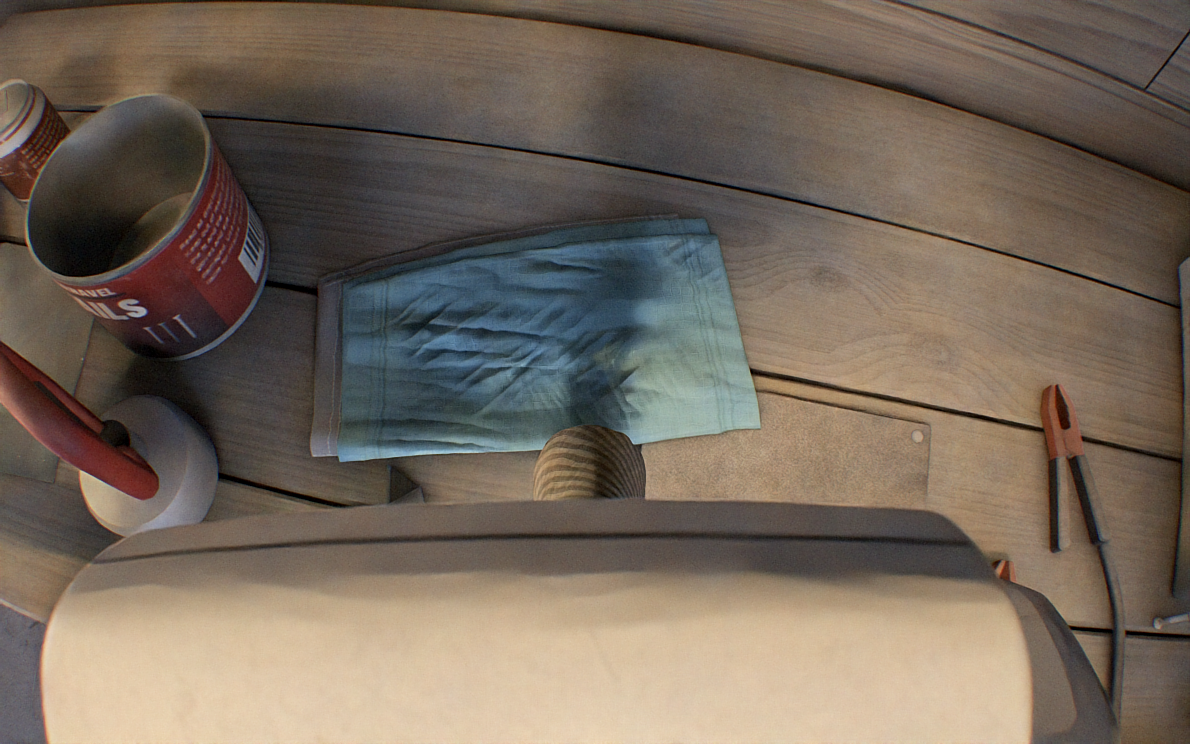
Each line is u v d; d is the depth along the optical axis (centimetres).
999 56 54.0
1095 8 46.3
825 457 48.3
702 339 50.0
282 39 59.0
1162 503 48.4
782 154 56.3
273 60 58.2
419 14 60.0
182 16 60.2
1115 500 48.4
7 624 119.5
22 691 115.4
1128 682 43.9
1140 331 52.9
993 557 46.9
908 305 52.5
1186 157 56.2
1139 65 49.5
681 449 48.1
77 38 59.7
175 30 59.6
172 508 42.2
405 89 57.2
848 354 51.1
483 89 57.3
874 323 51.9
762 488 47.5
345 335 49.6
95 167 44.9
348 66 57.9
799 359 50.8
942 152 57.3
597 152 55.6
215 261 44.2
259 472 47.0
